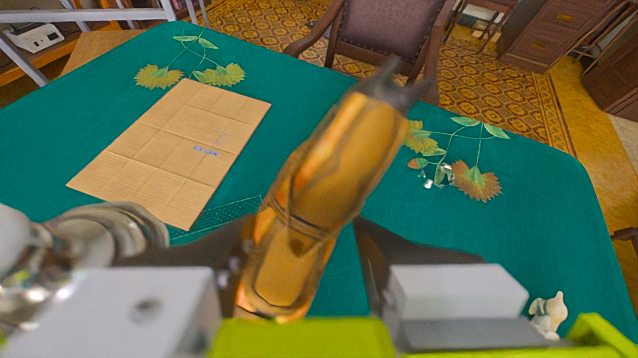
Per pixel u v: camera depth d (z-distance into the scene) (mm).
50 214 324
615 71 1913
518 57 2171
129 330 54
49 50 1358
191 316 60
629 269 1172
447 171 428
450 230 373
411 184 416
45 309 104
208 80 517
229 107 471
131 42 565
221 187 375
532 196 428
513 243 372
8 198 330
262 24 2172
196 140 416
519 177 450
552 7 1843
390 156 90
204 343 68
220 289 80
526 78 2120
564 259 365
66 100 443
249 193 374
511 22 2309
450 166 449
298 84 541
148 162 382
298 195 109
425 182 407
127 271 71
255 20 2201
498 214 399
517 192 430
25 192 338
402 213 382
